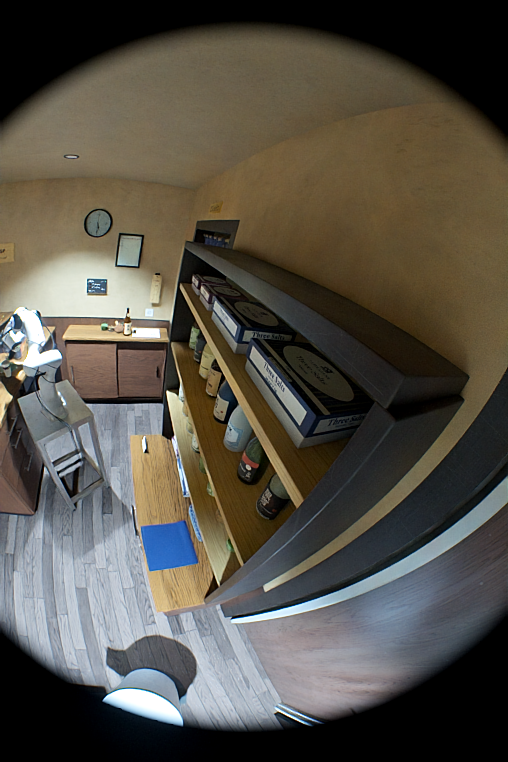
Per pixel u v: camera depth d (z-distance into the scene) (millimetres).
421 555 282
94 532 1399
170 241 2156
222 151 823
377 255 372
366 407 329
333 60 157
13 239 1401
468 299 234
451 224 233
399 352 190
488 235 184
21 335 1265
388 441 165
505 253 168
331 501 199
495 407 203
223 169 1119
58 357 1145
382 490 297
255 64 216
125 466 2026
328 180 455
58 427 1152
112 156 924
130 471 2001
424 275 294
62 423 1187
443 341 277
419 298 308
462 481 233
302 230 563
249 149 750
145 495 1045
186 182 1621
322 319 215
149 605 1083
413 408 171
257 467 522
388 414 153
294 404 318
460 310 248
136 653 738
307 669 506
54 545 1155
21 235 1429
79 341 2065
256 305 650
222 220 1136
